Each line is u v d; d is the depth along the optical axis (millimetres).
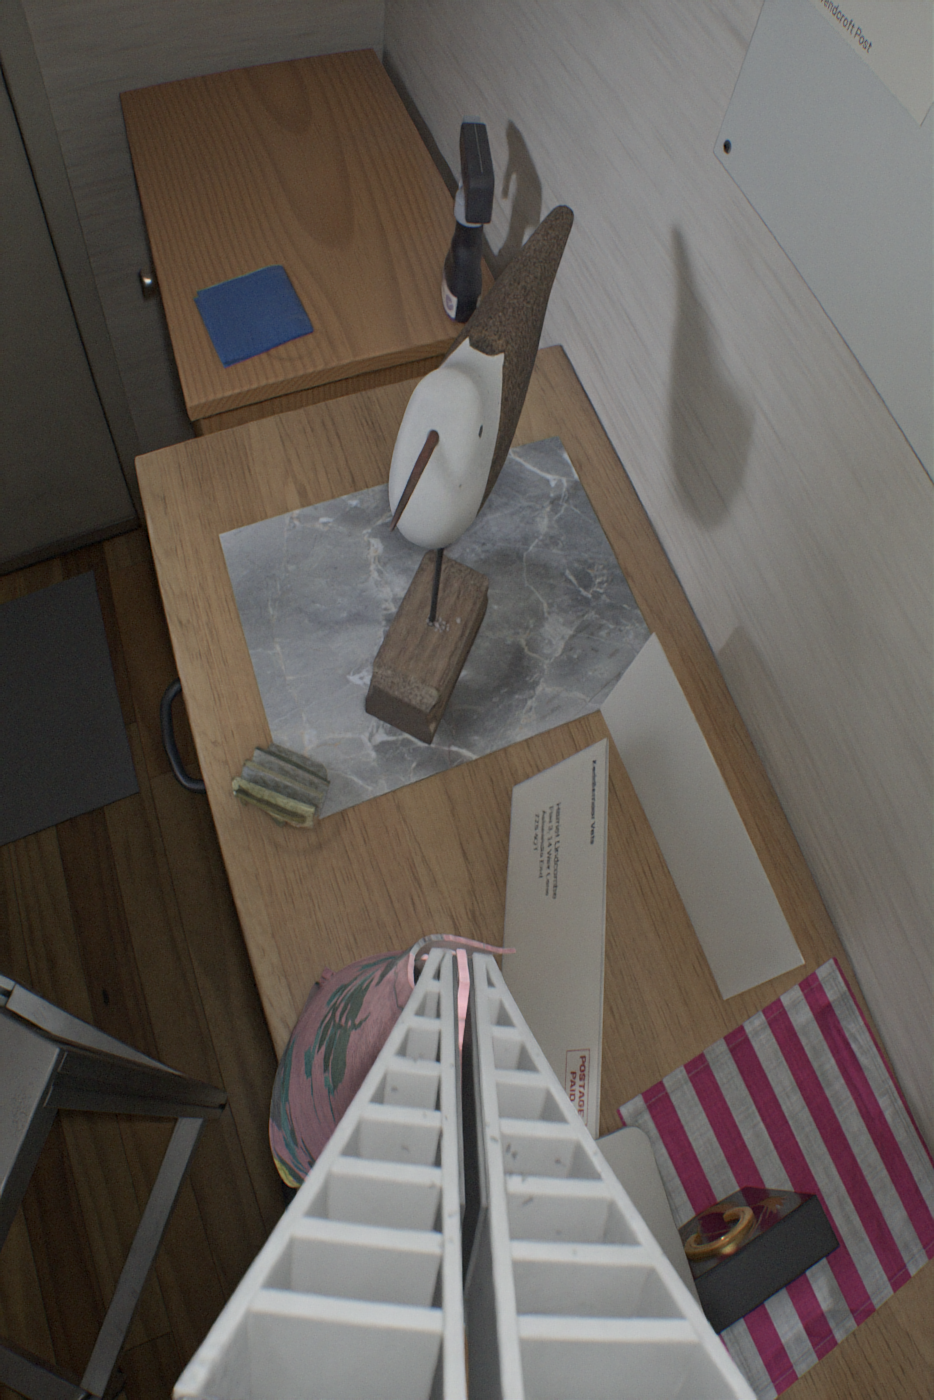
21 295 1113
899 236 396
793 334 506
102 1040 1158
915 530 456
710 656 695
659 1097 556
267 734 616
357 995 277
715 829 544
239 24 943
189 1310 1149
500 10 727
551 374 789
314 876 582
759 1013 587
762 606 620
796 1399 489
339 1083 267
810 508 539
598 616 692
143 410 1403
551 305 810
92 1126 1228
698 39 498
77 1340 1106
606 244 683
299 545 678
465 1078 143
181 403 1431
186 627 639
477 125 712
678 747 563
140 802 1438
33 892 1350
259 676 631
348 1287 101
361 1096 123
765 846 638
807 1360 499
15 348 1179
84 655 1519
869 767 547
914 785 508
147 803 1439
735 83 481
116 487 1522
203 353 770
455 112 891
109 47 896
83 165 1003
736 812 521
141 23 890
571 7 619
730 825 529
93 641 1534
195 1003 1327
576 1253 102
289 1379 92
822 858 624
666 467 696
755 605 628
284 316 792
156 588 1598
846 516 508
